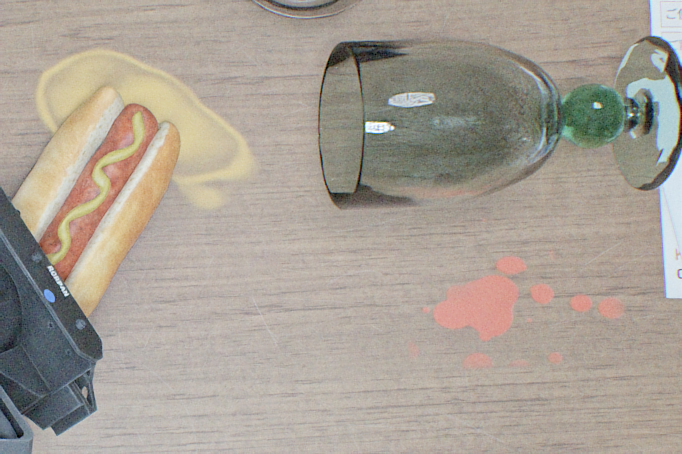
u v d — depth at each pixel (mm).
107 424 810
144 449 808
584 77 854
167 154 796
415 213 837
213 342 820
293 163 840
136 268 826
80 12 853
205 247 830
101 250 783
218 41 852
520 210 839
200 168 838
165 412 812
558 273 832
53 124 840
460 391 819
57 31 851
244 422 812
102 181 783
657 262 835
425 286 829
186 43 851
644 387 822
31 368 719
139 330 820
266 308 824
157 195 802
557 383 821
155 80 846
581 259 834
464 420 816
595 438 816
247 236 831
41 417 743
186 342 819
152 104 843
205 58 850
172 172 808
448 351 822
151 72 848
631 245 837
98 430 809
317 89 849
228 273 827
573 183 842
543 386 820
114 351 817
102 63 848
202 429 811
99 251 783
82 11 853
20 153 837
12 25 850
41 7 853
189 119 842
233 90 847
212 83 847
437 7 860
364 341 822
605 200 841
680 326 829
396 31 856
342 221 835
